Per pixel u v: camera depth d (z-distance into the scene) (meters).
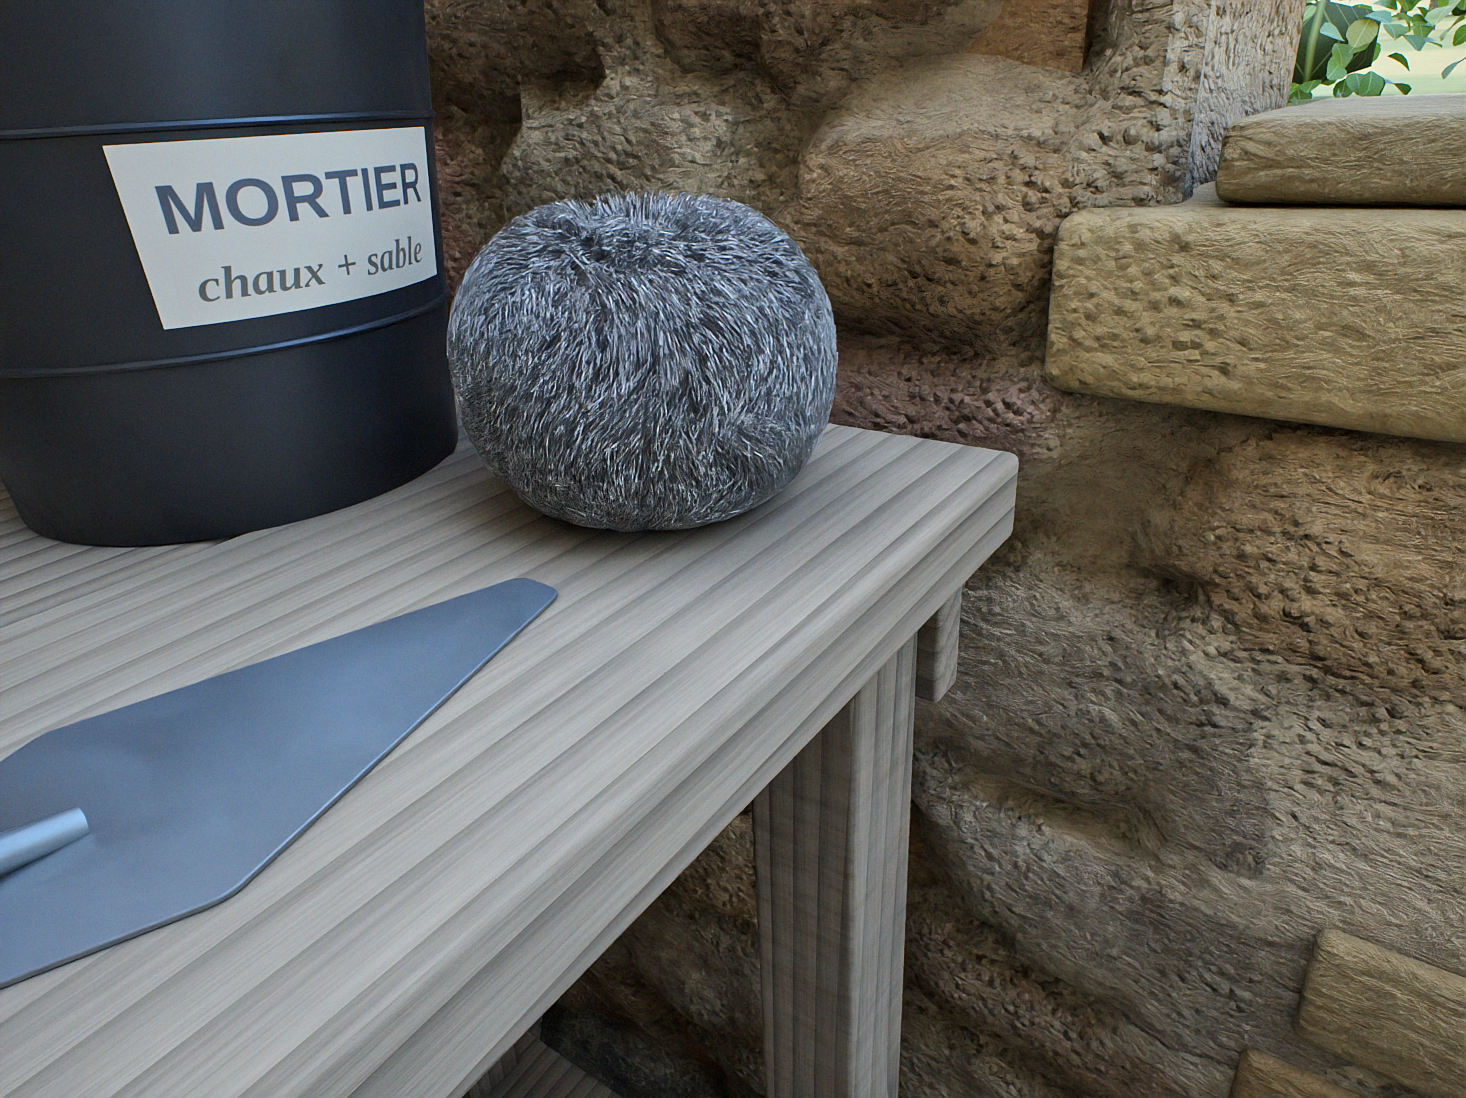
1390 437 0.321
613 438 0.260
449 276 0.565
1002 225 0.355
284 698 0.219
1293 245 0.303
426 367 0.349
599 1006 0.836
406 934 0.156
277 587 0.276
